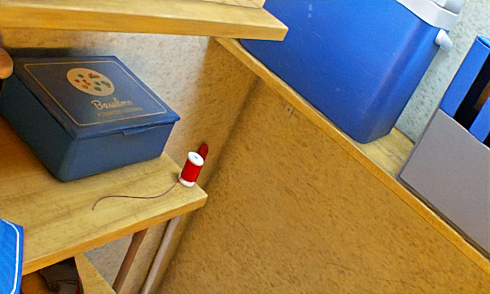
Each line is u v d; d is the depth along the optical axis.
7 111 0.823
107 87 0.908
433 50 1.240
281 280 1.663
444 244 1.417
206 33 0.691
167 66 1.238
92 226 0.752
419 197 1.113
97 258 1.446
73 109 0.801
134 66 1.142
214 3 0.754
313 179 1.584
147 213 0.841
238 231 1.721
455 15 1.225
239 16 0.768
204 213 1.777
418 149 1.103
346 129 1.187
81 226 0.740
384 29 1.123
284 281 1.658
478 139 1.044
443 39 1.188
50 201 0.745
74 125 0.770
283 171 1.628
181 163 1.543
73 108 0.803
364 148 1.179
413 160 1.109
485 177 1.043
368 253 1.522
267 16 0.857
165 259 1.815
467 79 1.044
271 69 1.261
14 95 0.811
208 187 1.760
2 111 0.829
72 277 1.025
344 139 1.170
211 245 1.775
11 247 0.636
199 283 1.812
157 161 0.971
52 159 0.784
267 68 1.262
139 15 0.571
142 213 0.834
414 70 1.192
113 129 0.818
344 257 1.558
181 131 1.447
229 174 1.718
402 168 1.125
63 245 0.694
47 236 0.691
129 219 0.807
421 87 1.413
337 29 1.173
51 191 0.762
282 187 1.634
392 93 1.152
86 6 0.510
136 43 1.107
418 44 1.110
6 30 0.830
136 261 1.647
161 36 1.161
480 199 1.051
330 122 1.195
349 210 1.539
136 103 0.918
